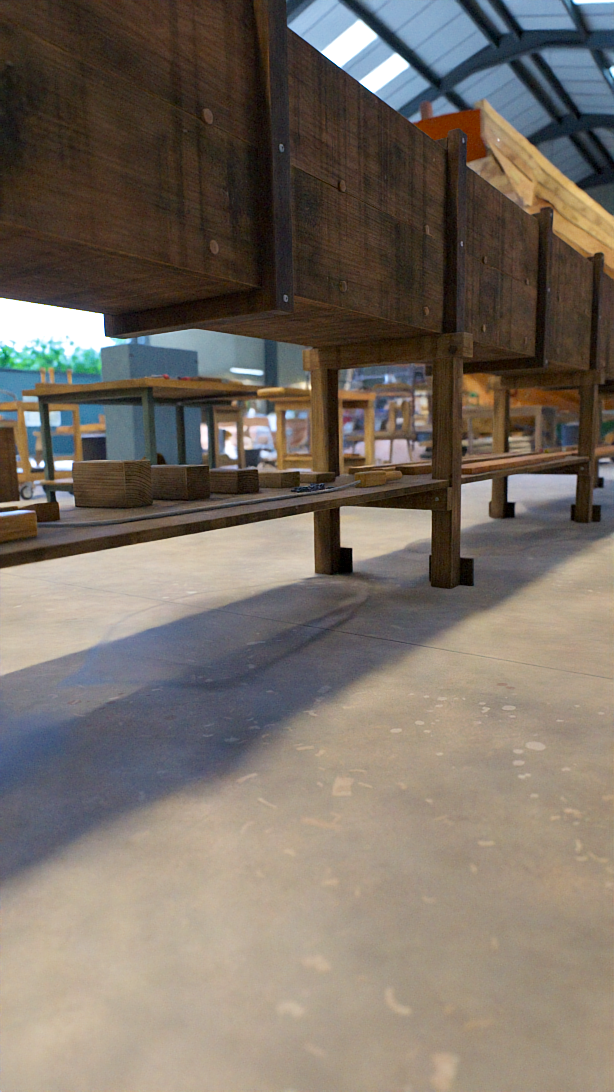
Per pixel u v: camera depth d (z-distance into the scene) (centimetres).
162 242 113.1
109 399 402.0
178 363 746.2
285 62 129.7
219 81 120.9
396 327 189.0
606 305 363.7
